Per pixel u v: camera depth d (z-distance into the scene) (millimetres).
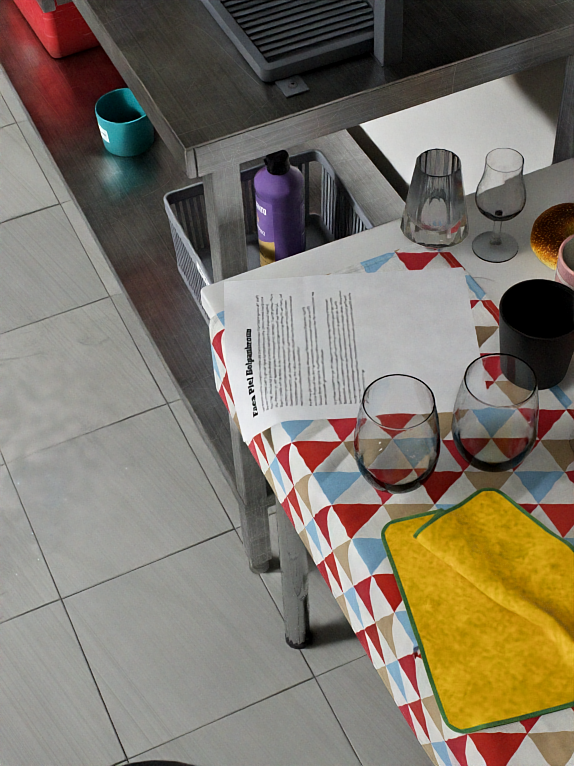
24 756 1948
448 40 1551
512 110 2014
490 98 2066
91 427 2356
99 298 2568
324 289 1512
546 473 1329
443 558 1256
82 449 2324
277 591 2117
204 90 1507
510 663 1190
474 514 1297
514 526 1286
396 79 1506
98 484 2271
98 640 2072
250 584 2127
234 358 1452
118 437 2338
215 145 1455
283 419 1388
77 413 2378
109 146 2527
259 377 1428
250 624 2079
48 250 2664
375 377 1422
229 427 2084
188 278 2247
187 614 2096
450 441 1361
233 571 2145
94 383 2424
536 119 1956
